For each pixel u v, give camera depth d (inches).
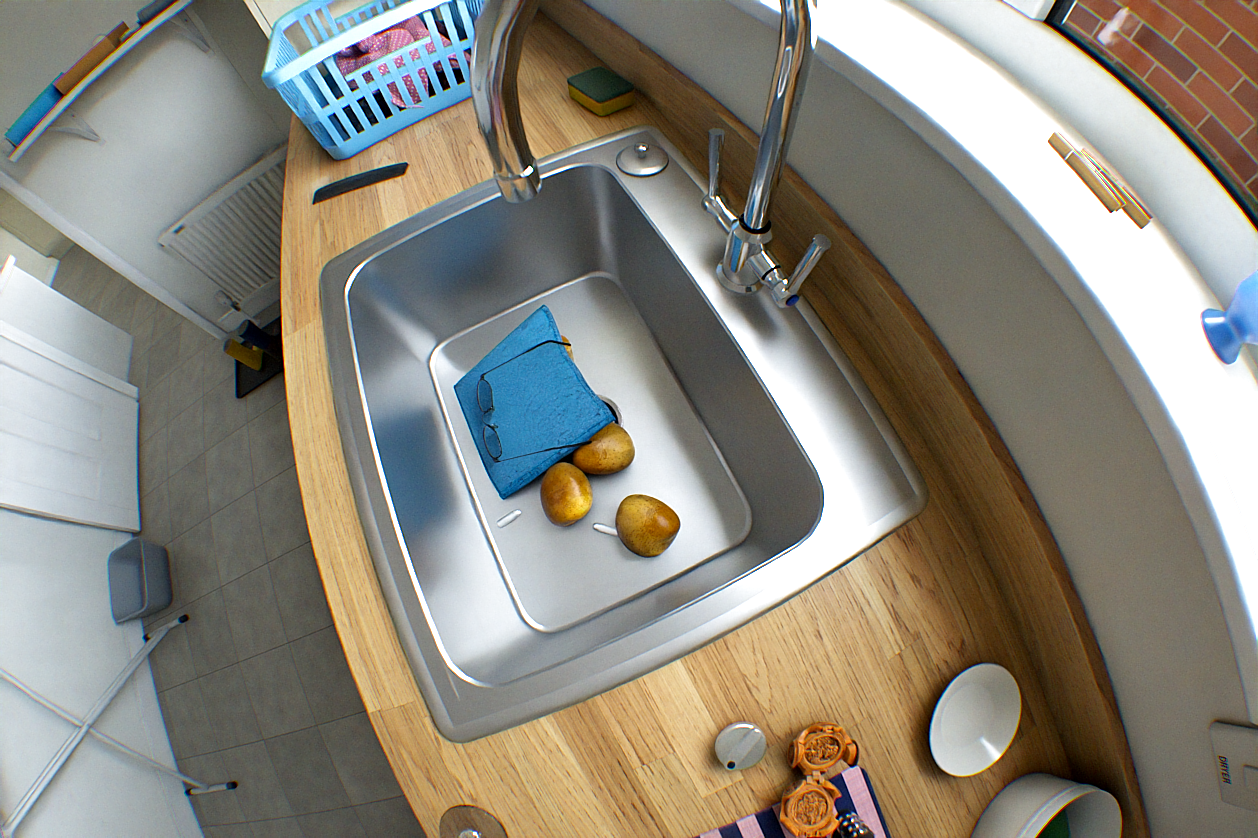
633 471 24.07
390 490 15.67
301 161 23.49
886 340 14.71
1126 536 7.72
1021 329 9.54
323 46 15.39
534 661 15.32
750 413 18.09
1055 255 6.84
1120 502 7.77
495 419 24.09
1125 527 7.72
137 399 60.55
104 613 39.55
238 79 32.49
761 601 13.46
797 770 11.56
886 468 14.66
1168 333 5.81
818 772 10.77
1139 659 7.44
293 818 36.86
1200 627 5.43
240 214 45.18
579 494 21.30
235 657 44.61
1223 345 5.32
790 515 17.31
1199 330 5.79
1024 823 8.01
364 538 14.89
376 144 22.92
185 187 38.69
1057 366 8.78
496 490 24.09
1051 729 10.66
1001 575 12.64
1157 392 5.50
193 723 40.70
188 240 42.77
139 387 61.59
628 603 21.11
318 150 23.67
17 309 35.78
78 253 87.43
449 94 22.63
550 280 27.40
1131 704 7.68
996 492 11.90
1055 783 8.72
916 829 10.18
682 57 17.78
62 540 36.52
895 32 9.63
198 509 52.20
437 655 13.35
